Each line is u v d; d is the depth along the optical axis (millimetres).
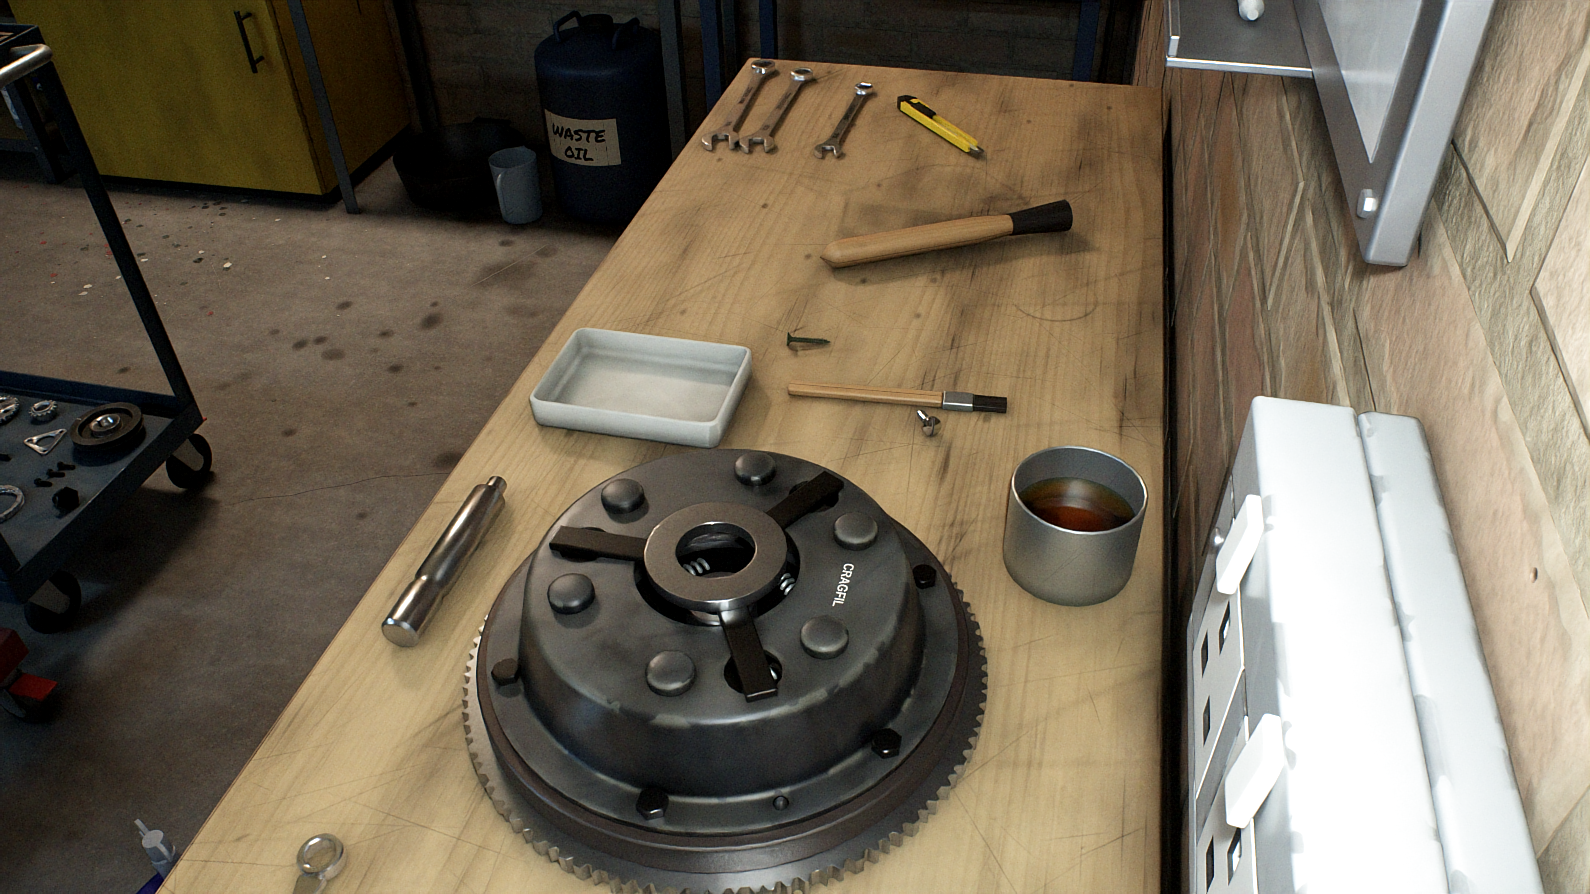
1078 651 613
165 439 1906
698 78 2888
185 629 1797
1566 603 194
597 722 507
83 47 2719
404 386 2281
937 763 547
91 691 1705
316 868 516
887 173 1045
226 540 1952
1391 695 212
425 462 2099
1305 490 255
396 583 664
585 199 2716
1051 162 1055
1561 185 221
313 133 2754
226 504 2023
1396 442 267
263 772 566
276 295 2559
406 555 681
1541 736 196
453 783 559
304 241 2745
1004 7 2599
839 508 590
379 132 3020
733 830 497
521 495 720
